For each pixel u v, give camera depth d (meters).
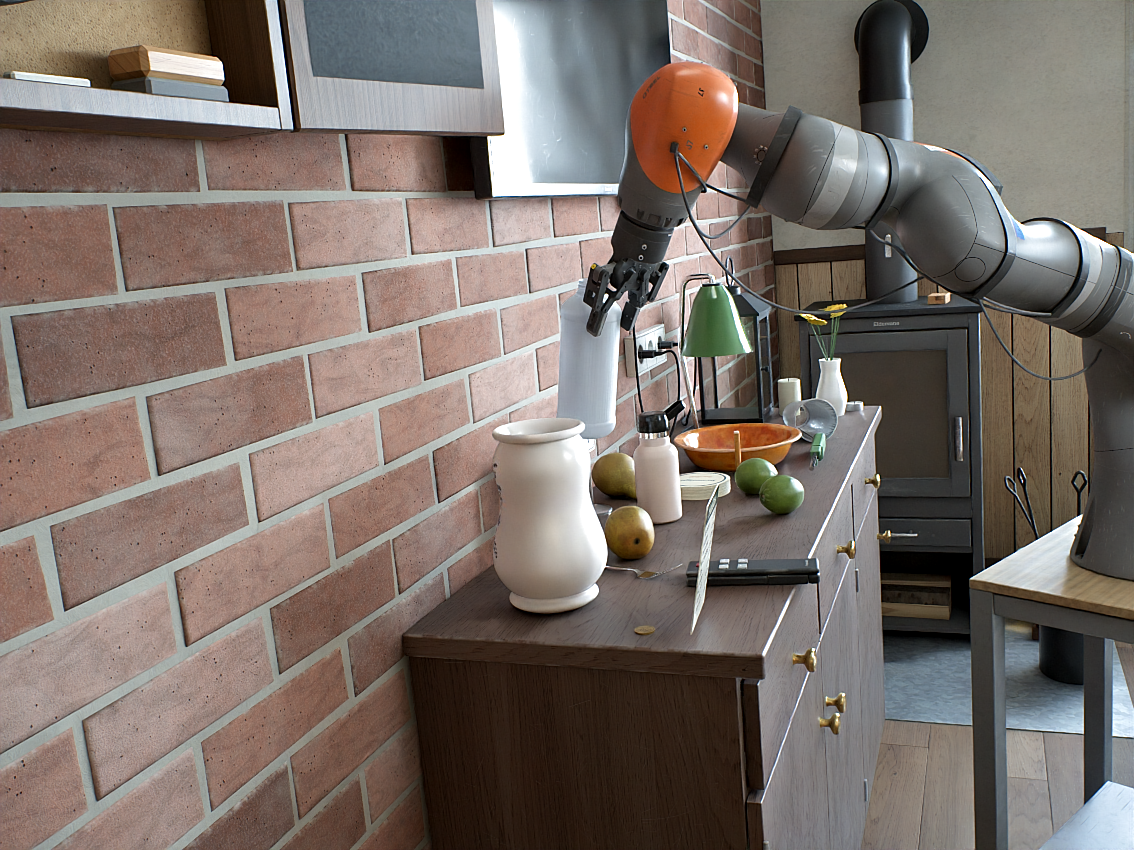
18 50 0.798
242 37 0.983
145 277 0.944
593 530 1.352
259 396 1.088
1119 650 3.098
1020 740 2.646
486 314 1.588
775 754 1.310
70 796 0.860
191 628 0.990
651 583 1.438
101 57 0.873
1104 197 3.359
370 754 1.273
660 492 1.694
